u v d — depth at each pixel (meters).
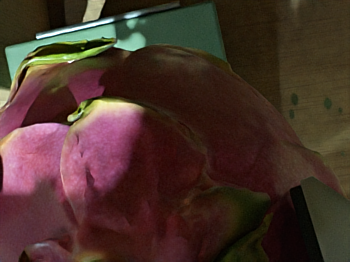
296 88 0.432
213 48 0.294
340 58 0.429
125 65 0.130
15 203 0.119
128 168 0.107
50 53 0.145
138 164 0.107
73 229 0.103
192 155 0.108
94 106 0.112
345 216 0.096
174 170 0.105
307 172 0.120
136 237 0.098
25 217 0.116
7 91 0.342
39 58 0.142
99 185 0.105
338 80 0.430
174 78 0.126
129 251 0.097
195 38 0.295
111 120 0.113
